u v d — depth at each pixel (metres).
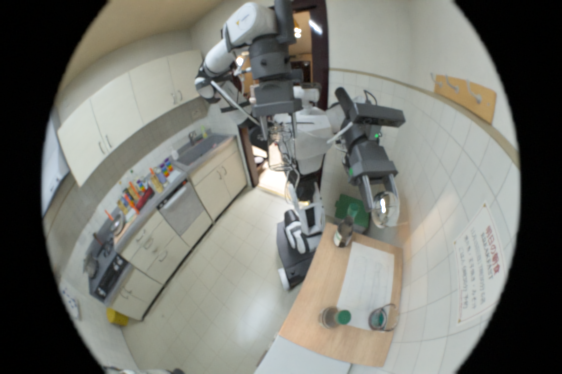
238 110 0.451
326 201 1.642
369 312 0.316
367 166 0.236
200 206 1.498
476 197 0.099
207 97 0.371
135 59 0.590
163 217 1.088
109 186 0.757
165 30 0.679
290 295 1.151
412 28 0.277
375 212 0.215
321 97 0.993
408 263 0.366
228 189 1.877
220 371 0.592
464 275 0.083
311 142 0.573
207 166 1.471
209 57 0.265
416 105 0.476
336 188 1.457
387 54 0.535
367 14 0.417
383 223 0.202
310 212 0.877
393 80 0.620
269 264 1.395
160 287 1.039
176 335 0.761
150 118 0.910
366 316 0.310
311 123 0.537
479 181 0.090
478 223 0.081
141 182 1.034
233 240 1.625
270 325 0.958
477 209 0.091
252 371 0.633
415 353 0.096
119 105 0.557
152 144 1.199
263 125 0.323
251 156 1.961
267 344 0.830
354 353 0.232
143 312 0.755
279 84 0.247
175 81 1.001
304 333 0.313
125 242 0.678
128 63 0.537
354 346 0.249
